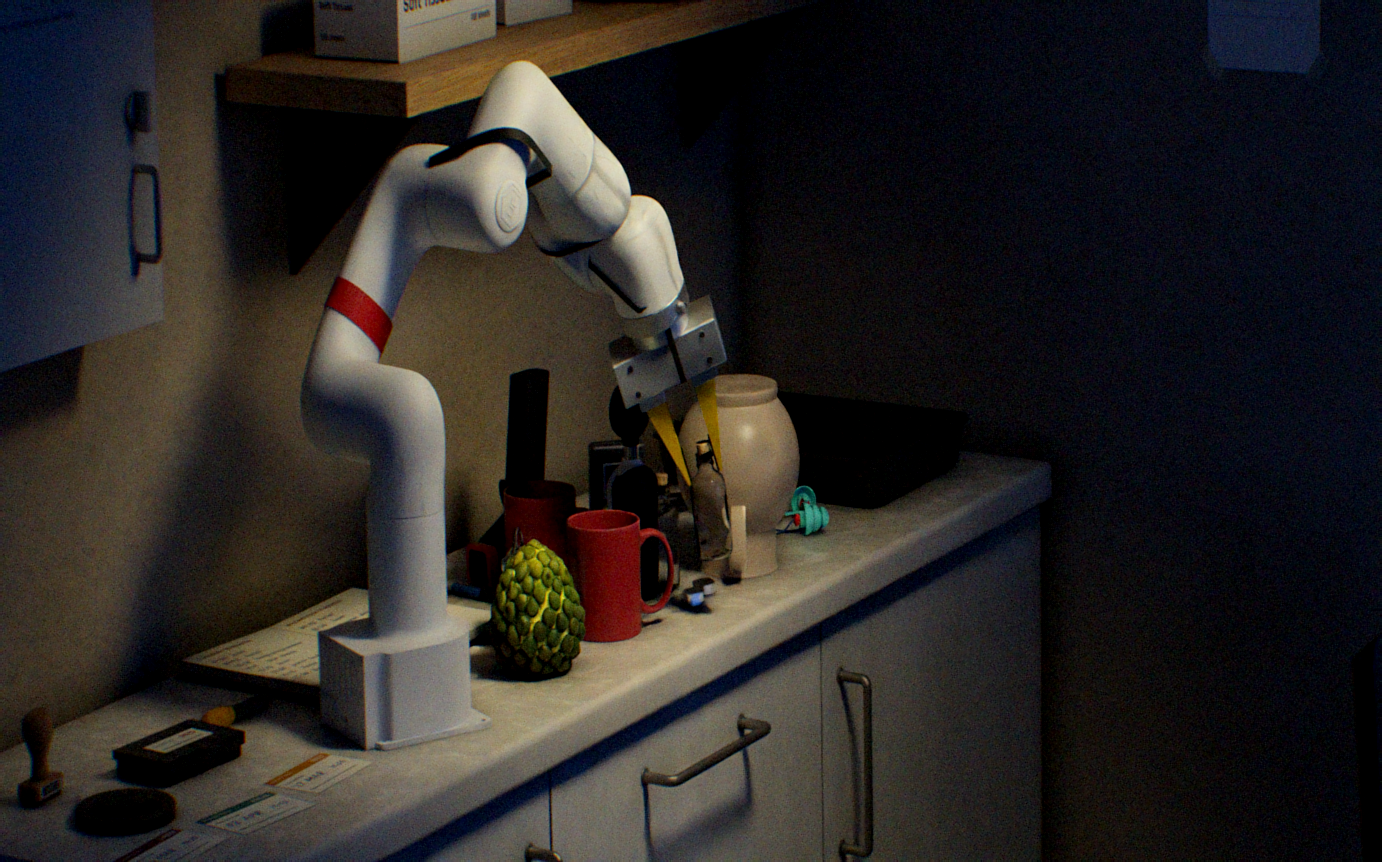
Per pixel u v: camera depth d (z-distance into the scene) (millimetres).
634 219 4328
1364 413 4911
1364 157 4863
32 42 3941
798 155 5262
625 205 4285
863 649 4750
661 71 5126
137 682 4305
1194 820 5110
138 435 4278
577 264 4365
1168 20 4967
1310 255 4917
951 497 4962
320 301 4538
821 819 4691
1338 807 5006
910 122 5171
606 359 5062
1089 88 5035
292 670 4285
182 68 4298
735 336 5331
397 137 4360
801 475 4946
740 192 5315
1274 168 4924
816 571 4666
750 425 4601
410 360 4697
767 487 4607
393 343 4665
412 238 4210
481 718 4154
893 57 5170
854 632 4728
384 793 3959
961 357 5183
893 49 5168
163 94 4274
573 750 4191
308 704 4229
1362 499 4929
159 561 4323
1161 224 5012
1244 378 4986
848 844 4731
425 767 4031
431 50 4379
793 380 5316
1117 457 5091
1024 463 5110
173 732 4071
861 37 5189
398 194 4199
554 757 4161
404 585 4104
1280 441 4973
